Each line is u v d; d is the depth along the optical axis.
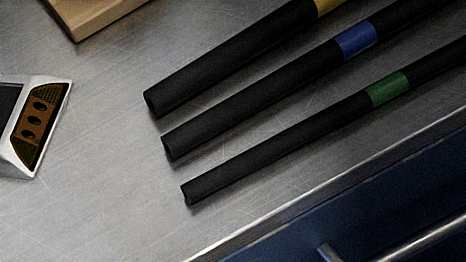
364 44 0.567
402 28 0.579
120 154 0.595
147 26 0.654
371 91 0.542
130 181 0.579
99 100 0.629
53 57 0.668
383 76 0.563
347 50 0.566
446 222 0.574
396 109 0.547
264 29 0.589
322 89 0.572
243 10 0.632
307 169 0.542
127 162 0.589
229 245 0.539
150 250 0.545
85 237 0.565
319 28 0.601
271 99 0.569
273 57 0.600
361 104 0.542
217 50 0.591
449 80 0.547
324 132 0.546
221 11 0.639
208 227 0.541
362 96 0.542
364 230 0.605
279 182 0.543
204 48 0.624
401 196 0.588
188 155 0.577
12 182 0.611
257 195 0.543
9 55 0.684
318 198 0.541
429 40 0.568
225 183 0.546
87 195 0.584
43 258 0.567
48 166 0.609
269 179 0.547
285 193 0.538
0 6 0.719
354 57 0.579
